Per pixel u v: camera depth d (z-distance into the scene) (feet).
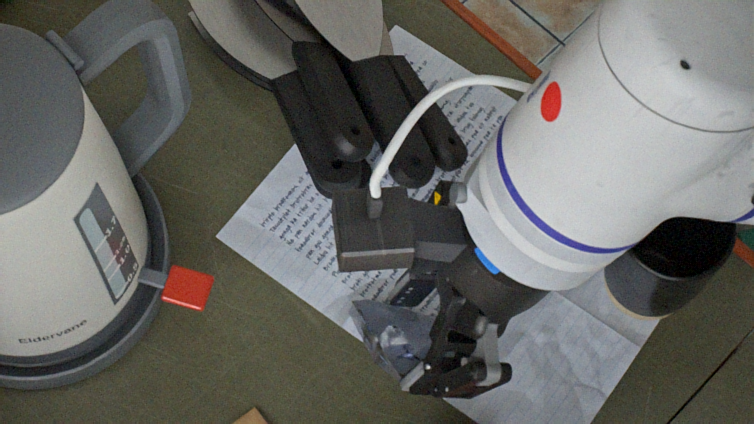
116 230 2.864
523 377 3.069
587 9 6.995
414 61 3.502
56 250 2.705
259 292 3.203
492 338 2.732
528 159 2.386
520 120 2.427
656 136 2.167
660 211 2.330
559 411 3.024
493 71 3.479
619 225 2.348
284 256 3.246
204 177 3.360
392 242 2.571
